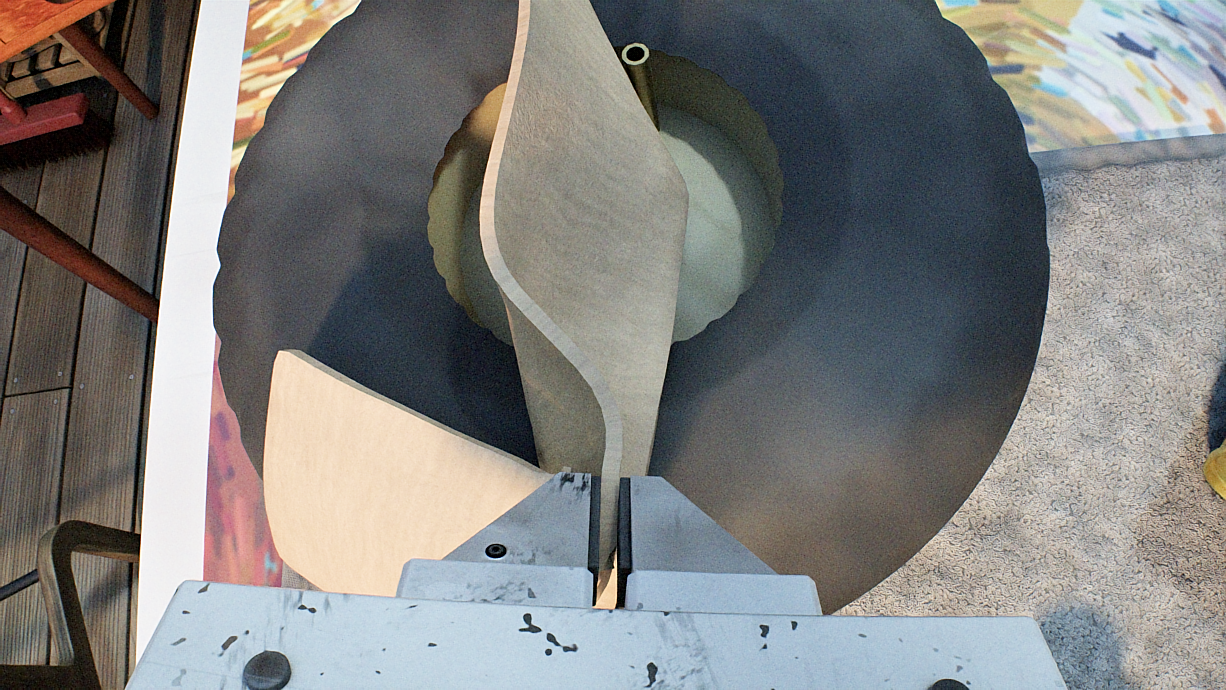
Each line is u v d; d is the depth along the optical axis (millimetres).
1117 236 290
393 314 229
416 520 190
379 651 110
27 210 918
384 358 223
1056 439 269
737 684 109
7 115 1378
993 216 213
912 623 118
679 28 254
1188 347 272
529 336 185
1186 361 271
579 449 189
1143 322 278
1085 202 296
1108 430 267
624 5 258
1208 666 237
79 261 1011
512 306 180
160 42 1566
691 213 258
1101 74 318
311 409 205
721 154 269
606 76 222
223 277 250
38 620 1184
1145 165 298
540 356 187
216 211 359
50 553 963
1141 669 240
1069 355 278
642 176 225
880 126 226
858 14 239
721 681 109
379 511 196
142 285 1367
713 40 251
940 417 200
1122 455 264
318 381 203
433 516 188
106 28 1517
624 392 208
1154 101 311
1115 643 244
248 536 302
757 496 195
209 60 392
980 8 337
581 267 212
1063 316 283
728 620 118
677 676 110
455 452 186
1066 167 302
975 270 207
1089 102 314
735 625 117
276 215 243
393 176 248
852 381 202
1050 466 266
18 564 1221
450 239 268
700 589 136
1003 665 112
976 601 256
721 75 250
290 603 116
